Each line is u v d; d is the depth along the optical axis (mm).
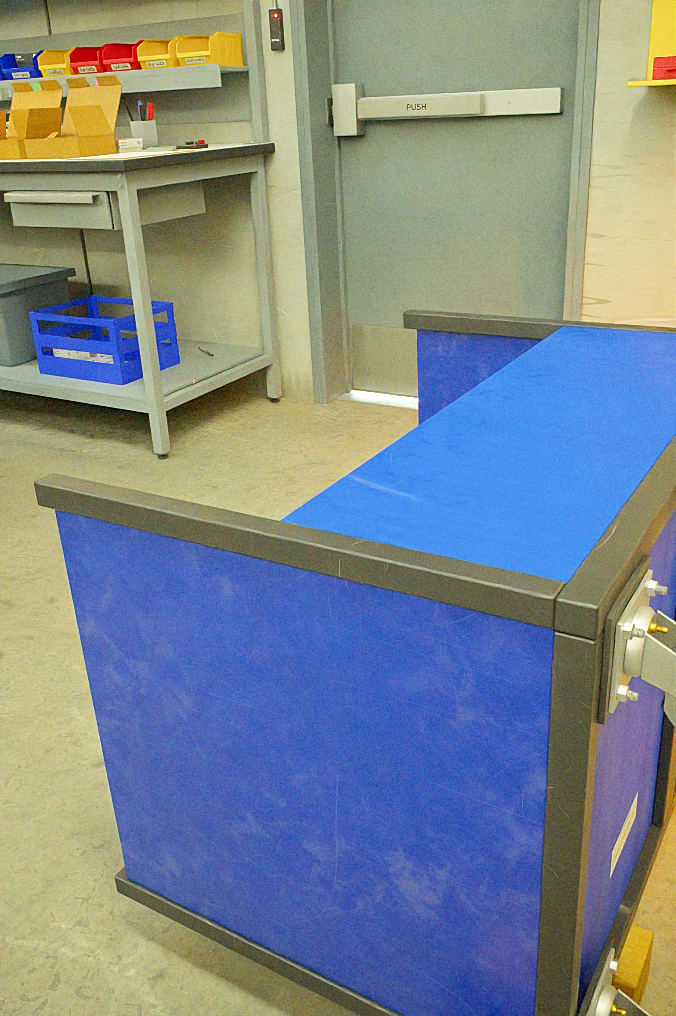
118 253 3683
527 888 834
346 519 855
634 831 1127
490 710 778
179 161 2739
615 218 2644
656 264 2633
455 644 771
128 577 965
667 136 2494
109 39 3311
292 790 957
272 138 3125
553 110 2735
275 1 2917
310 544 807
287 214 3207
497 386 1215
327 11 2991
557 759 754
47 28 3444
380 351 3399
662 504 842
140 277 2724
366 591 800
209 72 2932
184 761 1038
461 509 861
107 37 3312
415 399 3403
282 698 910
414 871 905
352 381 3516
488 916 875
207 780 1028
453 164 2990
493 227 3000
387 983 997
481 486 909
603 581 716
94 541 972
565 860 791
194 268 3511
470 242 3060
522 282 3019
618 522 811
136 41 3254
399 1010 1004
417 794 862
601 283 2734
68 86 3248
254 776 981
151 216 2839
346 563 793
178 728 1020
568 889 802
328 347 3359
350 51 3027
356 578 793
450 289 3162
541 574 738
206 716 985
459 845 859
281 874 1023
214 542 869
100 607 1010
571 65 2695
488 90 2844
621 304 2727
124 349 3039
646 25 2420
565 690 724
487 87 2843
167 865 1140
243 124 3163
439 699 803
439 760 831
